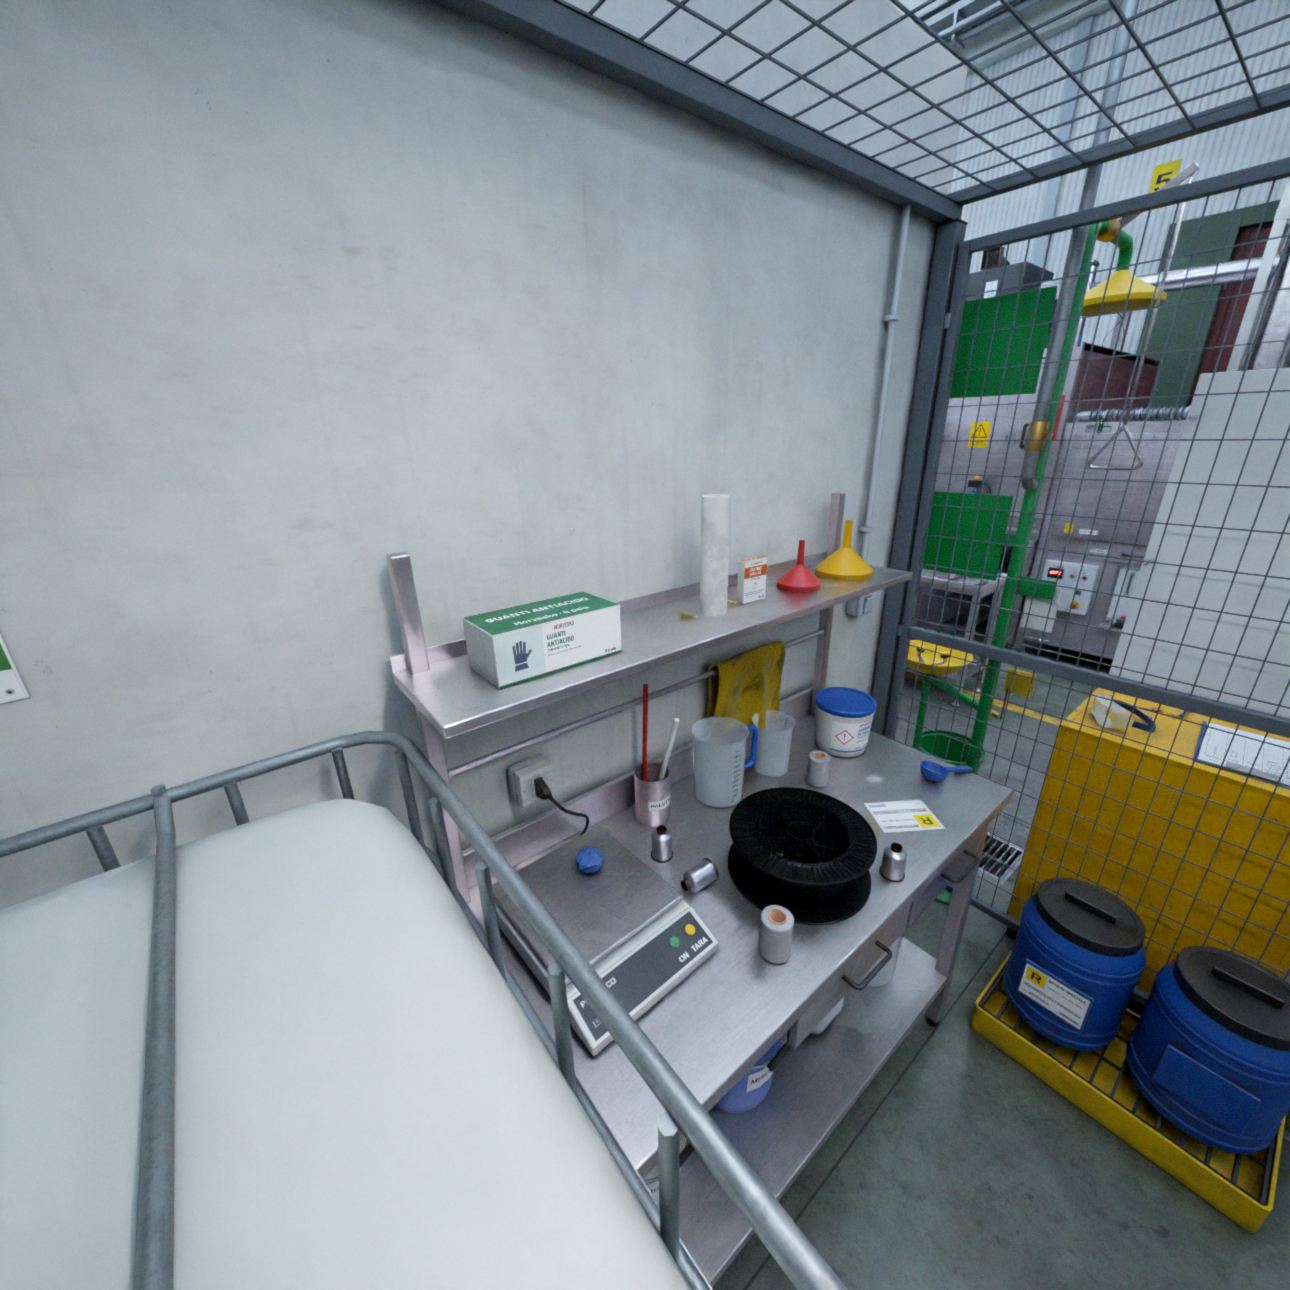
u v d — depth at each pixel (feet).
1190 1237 4.230
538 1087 1.483
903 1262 4.136
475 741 3.640
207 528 2.486
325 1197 1.227
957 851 4.117
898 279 5.017
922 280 5.408
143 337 2.203
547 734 3.775
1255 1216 4.180
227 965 1.775
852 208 4.531
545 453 3.411
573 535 3.692
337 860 2.239
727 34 2.902
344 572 2.883
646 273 3.517
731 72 3.517
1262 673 4.507
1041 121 20.671
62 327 2.065
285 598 2.747
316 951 1.826
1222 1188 4.304
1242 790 4.607
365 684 3.101
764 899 3.637
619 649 3.265
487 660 2.858
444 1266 1.128
